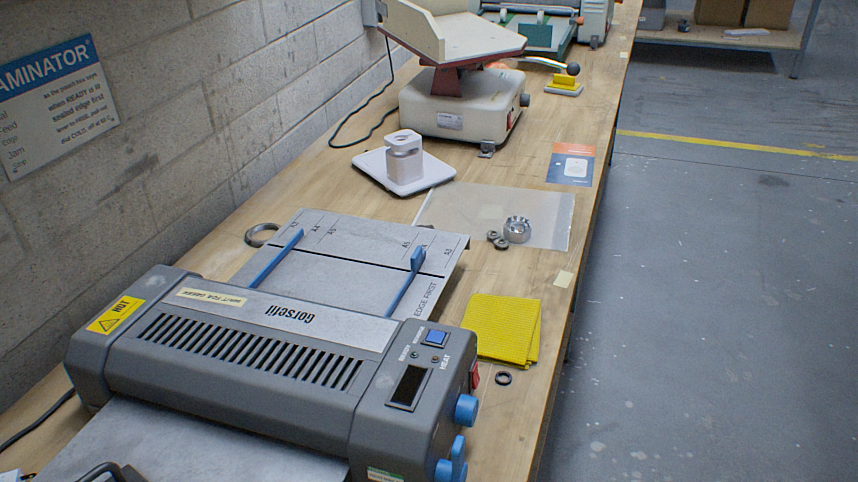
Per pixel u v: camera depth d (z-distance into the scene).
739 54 4.730
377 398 0.671
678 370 2.020
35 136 0.863
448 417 0.702
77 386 0.777
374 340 0.752
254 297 0.825
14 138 0.834
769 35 4.384
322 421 0.670
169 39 1.083
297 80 1.512
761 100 3.947
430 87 1.513
